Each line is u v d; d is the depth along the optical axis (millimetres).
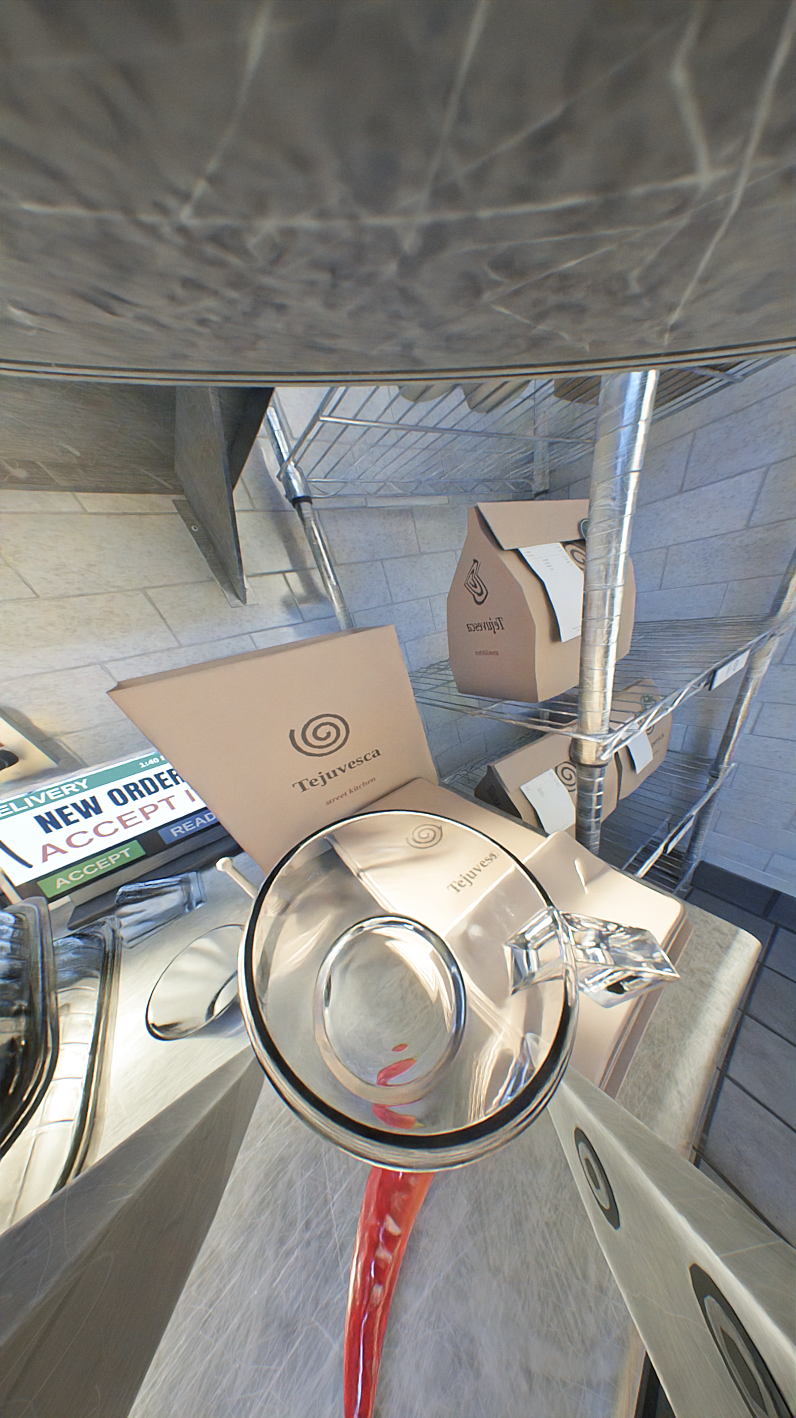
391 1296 144
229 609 502
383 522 598
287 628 560
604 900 231
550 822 525
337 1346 148
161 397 296
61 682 424
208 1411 146
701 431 564
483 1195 165
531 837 296
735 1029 746
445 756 912
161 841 409
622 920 217
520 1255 153
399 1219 152
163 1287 52
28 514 372
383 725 376
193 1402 148
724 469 564
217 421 267
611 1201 55
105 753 472
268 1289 159
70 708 436
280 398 464
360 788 384
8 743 396
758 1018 755
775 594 559
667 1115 175
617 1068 171
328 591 529
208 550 463
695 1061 189
